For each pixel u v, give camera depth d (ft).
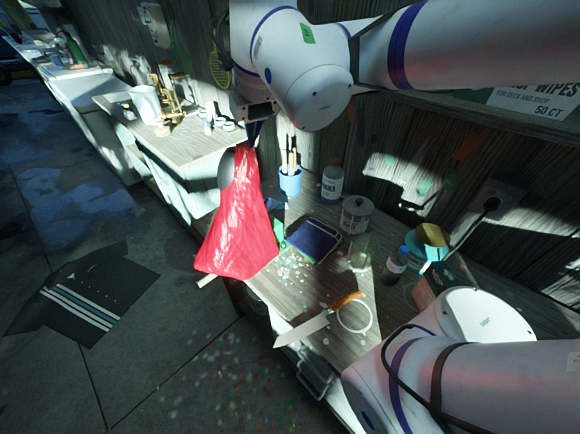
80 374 4.638
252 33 1.132
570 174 2.027
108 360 4.783
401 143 2.868
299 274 2.798
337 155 3.671
